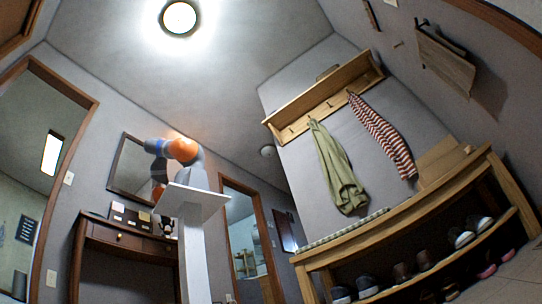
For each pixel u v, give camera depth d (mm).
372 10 1015
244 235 4798
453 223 785
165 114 2456
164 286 1344
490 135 588
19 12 636
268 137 3152
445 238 780
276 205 3819
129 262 1238
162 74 2072
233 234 5009
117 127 1838
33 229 2329
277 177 3991
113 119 1834
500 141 525
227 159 3318
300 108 1744
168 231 1452
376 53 1460
